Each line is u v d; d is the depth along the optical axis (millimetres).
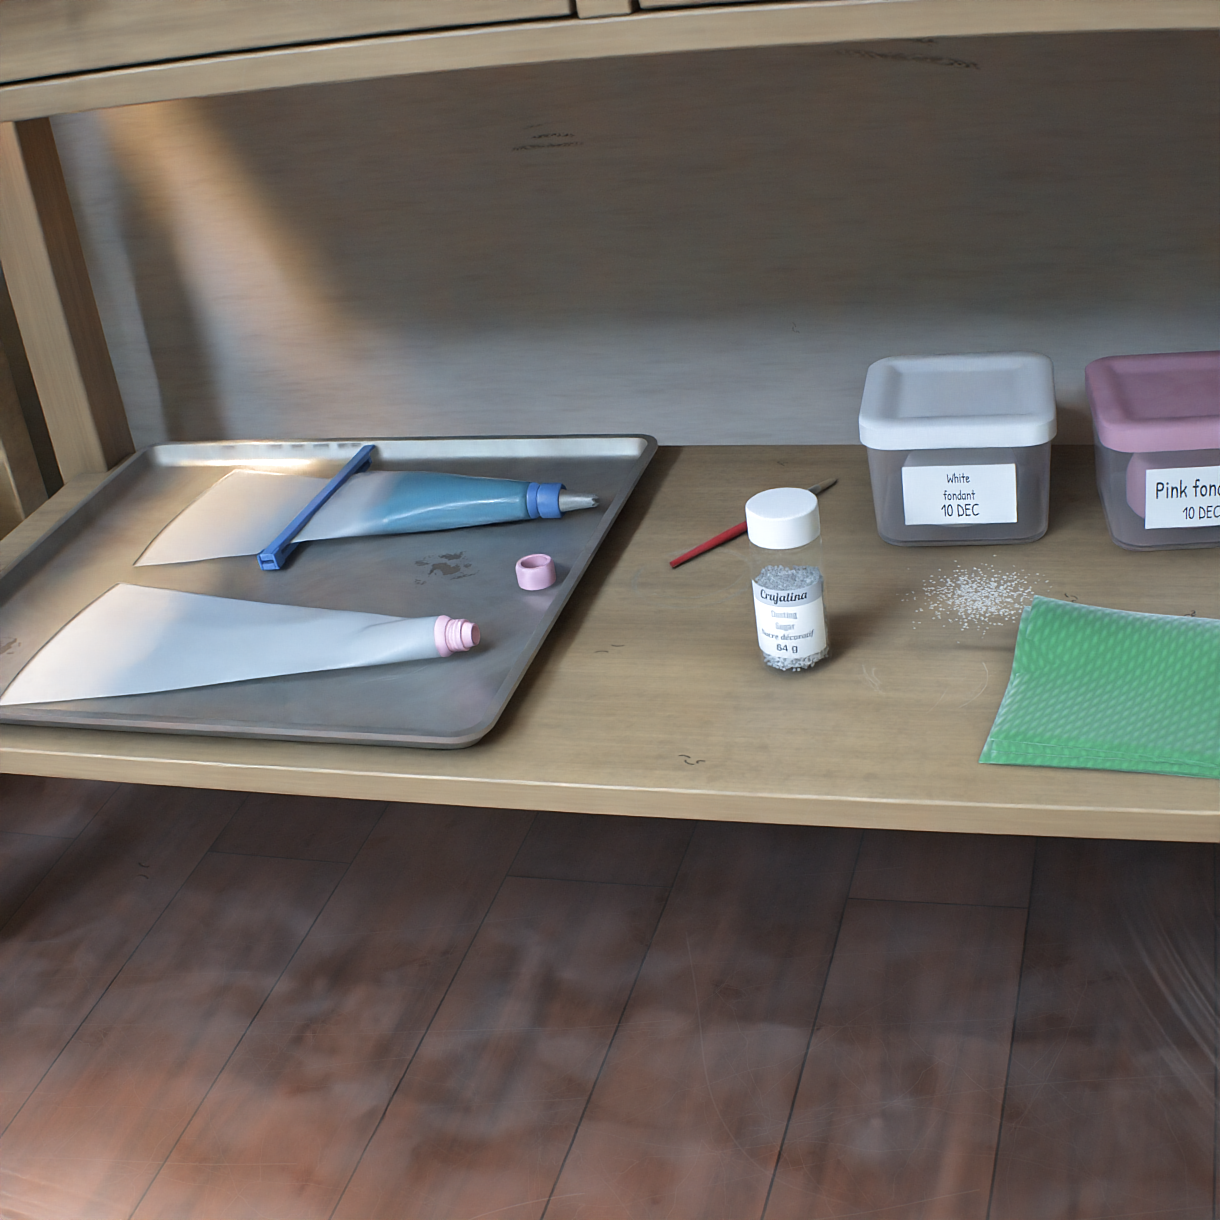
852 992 1107
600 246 1371
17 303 1367
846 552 1130
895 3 673
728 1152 999
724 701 991
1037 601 981
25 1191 1031
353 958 1203
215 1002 1178
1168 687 923
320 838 1338
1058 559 1085
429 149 1366
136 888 1308
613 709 999
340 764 985
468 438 1338
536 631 1055
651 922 1198
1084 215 1252
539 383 1449
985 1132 983
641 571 1144
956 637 1018
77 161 1456
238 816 1379
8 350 1580
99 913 1285
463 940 1206
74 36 778
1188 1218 900
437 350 1459
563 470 1301
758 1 699
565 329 1417
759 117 1282
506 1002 1143
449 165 1369
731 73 1270
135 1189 1025
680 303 1378
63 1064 1136
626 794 931
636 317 1395
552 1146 1021
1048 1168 950
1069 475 1187
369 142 1377
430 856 1299
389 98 1353
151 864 1334
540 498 1207
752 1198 964
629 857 1267
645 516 1216
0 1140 1074
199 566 1239
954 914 1160
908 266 1311
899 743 930
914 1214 936
